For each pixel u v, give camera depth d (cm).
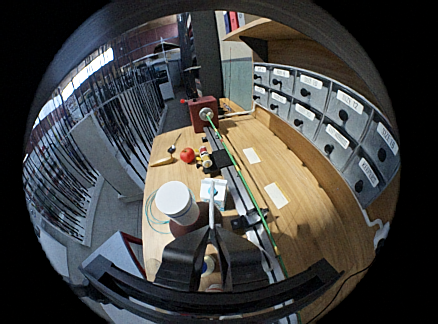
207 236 10.5
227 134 60.7
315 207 27.6
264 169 42.2
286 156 45.4
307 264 16.1
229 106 93.3
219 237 8.7
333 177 25.7
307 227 24.1
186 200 11.3
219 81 109.5
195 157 50.8
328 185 28.3
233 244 6.5
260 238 23.2
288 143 48.4
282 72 24.5
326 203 27.0
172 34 353.0
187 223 13.8
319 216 25.0
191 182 41.8
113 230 103.1
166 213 10.4
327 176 28.7
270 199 33.5
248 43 31.4
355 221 13.2
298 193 32.8
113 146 226.7
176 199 11.4
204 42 74.3
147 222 31.7
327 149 17.6
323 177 30.7
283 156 45.6
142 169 157.4
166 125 283.7
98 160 80.2
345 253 10.7
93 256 22.8
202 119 55.5
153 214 33.8
